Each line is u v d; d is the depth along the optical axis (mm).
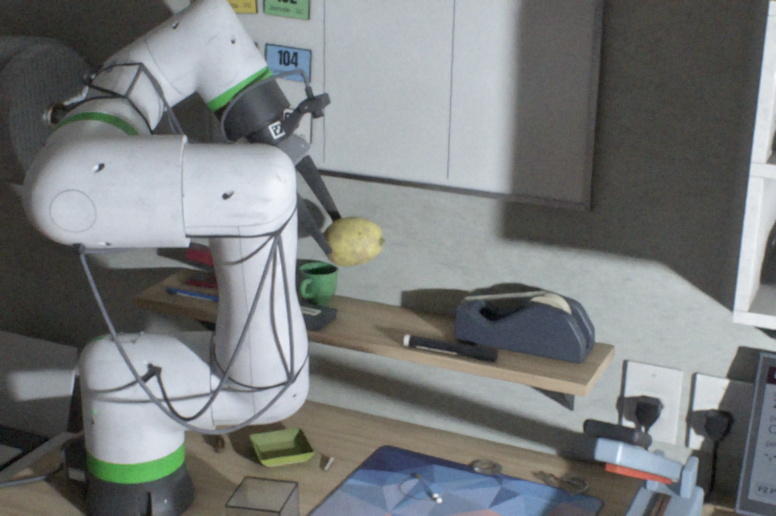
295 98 1831
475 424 1890
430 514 1673
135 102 1512
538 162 1695
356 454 1835
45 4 1993
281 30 1804
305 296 1836
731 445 1707
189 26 1636
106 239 1284
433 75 1722
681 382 1711
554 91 1652
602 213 1691
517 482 1757
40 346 2146
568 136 1664
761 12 1517
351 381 1967
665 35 1576
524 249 1760
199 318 1861
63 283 2172
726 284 1646
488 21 1661
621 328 1733
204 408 1360
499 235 1770
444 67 1710
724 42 1547
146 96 1570
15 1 2018
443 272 1829
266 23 1812
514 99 1680
